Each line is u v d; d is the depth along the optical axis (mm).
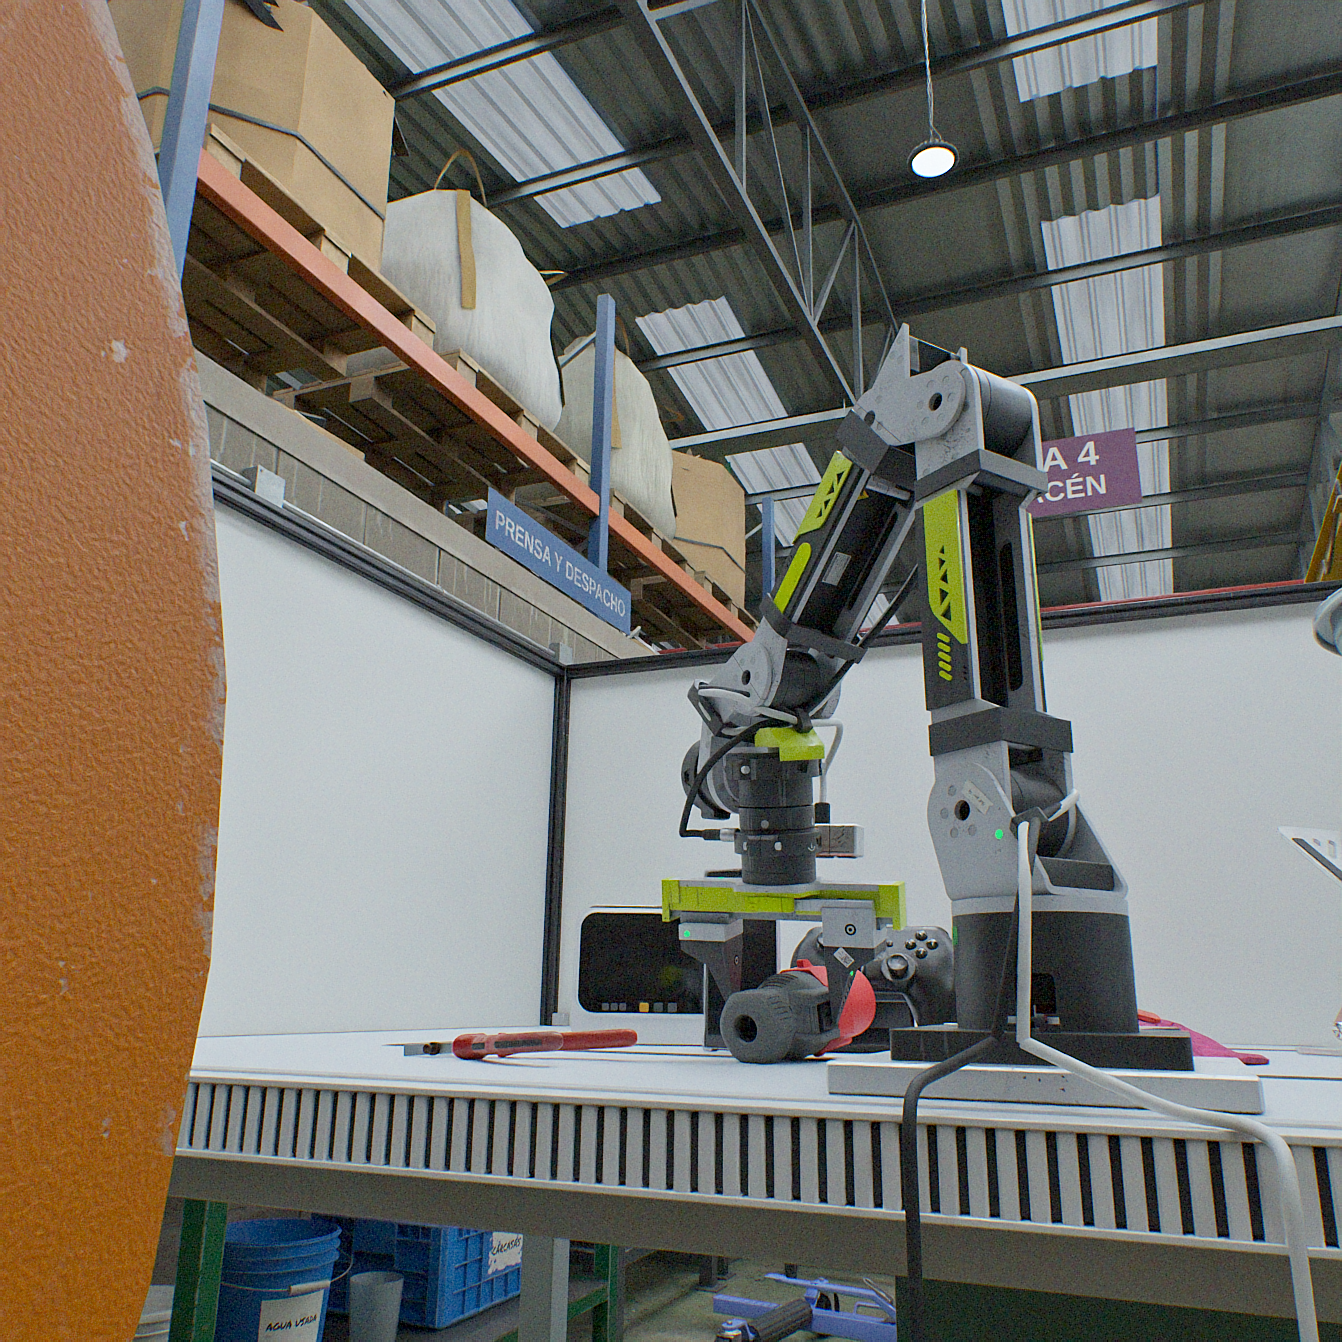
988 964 600
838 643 838
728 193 6863
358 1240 2711
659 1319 3459
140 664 129
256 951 1177
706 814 921
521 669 1735
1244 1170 451
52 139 125
